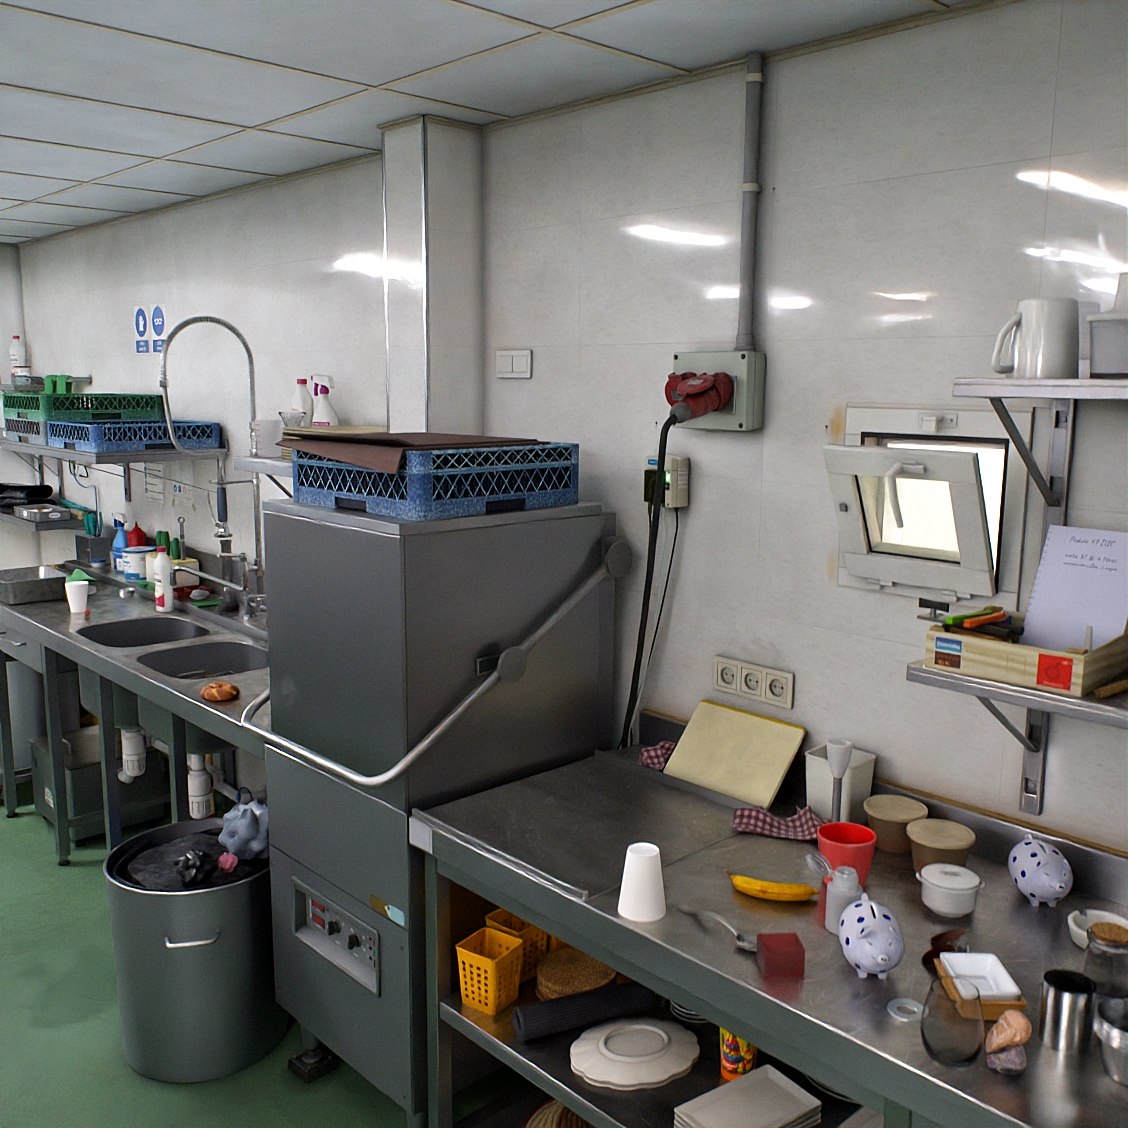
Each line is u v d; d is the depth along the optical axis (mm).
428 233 2947
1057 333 1675
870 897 1980
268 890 2924
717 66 2412
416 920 2392
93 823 4318
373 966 2559
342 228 3583
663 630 2739
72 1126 2712
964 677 1810
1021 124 1967
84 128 3089
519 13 2083
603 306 2767
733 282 2466
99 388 5238
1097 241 1895
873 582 2265
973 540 2040
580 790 2475
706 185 2491
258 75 2529
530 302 2963
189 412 4557
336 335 3679
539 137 2868
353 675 2444
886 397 2221
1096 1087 1451
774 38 2221
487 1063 2600
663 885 2020
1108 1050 1455
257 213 3972
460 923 2483
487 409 3145
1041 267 1969
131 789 4407
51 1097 2820
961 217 2066
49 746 4079
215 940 2785
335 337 3685
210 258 4273
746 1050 2083
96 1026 3129
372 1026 2539
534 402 2996
